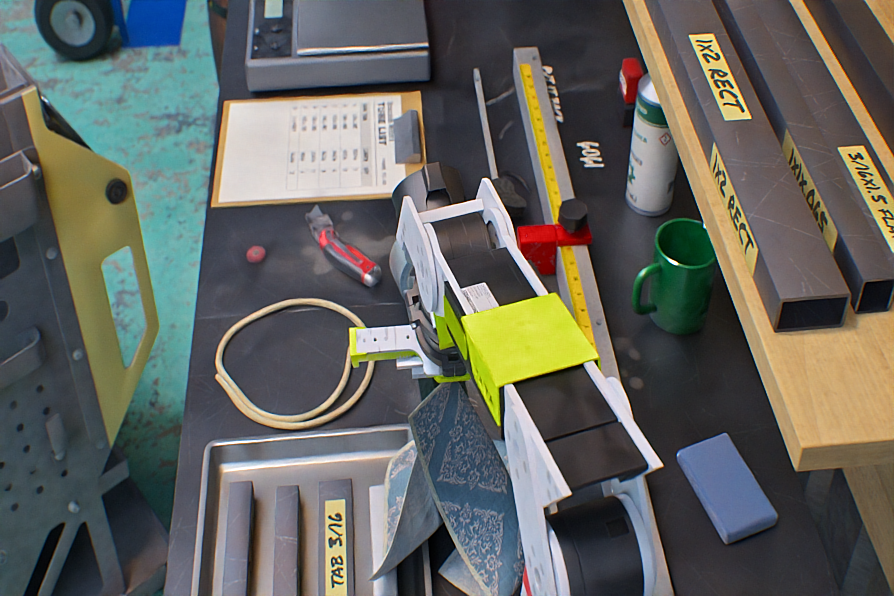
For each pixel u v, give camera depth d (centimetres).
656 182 147.6
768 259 73.3
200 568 109.3
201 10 372.1
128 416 250.5
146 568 208.0
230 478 120.1
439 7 188.9
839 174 79.5
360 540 114.7
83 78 344.1
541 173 150.9
